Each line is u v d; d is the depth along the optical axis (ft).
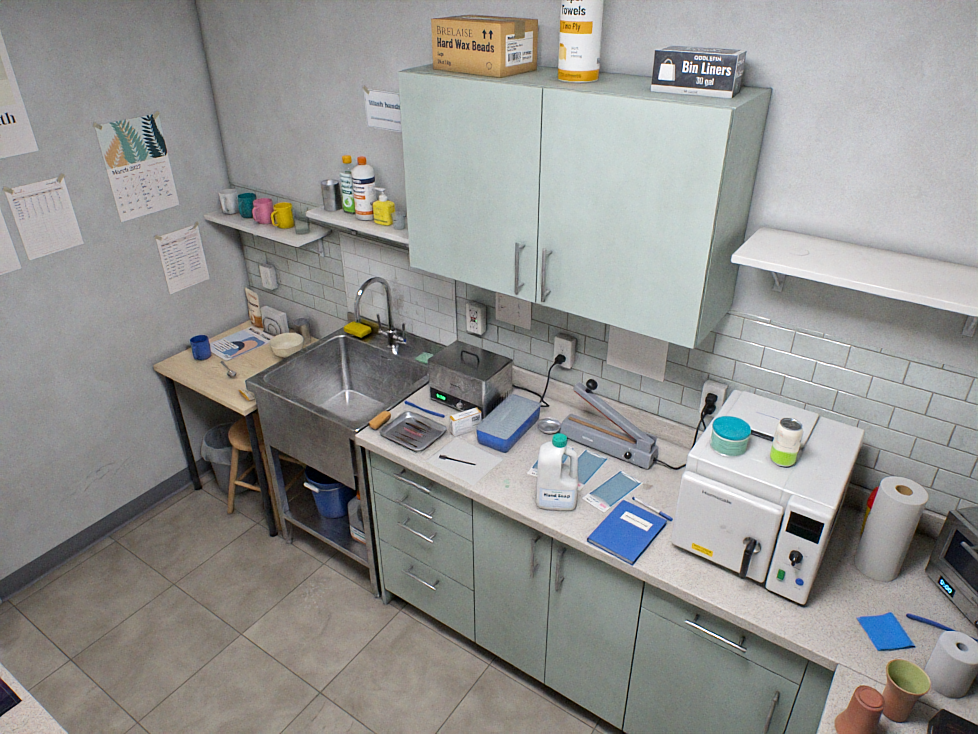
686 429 7.983
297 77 9.286
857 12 5.517
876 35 5.509
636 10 6.467
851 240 6.228
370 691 8.723
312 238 9.896
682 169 5.746
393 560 9.253
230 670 8.980
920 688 5.145
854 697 5.017
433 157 7.175
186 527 11.182
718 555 6.396
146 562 10.552
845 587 6.343
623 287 6.526
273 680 8.856
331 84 8.993
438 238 7.595
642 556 6.669
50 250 9.153
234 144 10.617
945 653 5.304
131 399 10.729
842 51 5.681
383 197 8.806
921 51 5.388
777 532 5.968
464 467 7.806
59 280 9.357
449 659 9.109
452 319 9.469
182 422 11.280
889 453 6.824
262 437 10.796
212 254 11.191
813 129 6.036
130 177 9.752
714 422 6.321
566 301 6.966
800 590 6.041
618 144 5.974
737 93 5.844
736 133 5.584
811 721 6.275
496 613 8.398
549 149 6.372
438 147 7.085
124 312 10.240
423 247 7.778
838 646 5.812
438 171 7.213
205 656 9.157
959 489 6.584
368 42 8.379
